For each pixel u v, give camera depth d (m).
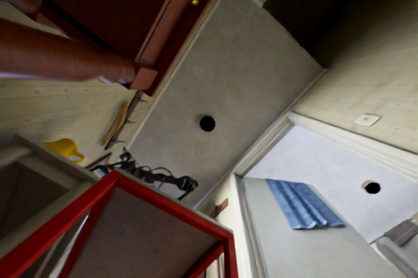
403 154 0.670
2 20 0.148
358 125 0.953
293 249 1.134
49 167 0.575
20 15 0.385
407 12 1.196
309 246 1.172
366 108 0.979
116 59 0.298
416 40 0.980
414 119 0.730
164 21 0.359
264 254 1.075
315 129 1.248
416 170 0.610
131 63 0.353
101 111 0.981
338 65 1.537
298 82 1.756
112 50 0.399
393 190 2.203
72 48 0.208
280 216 1.426
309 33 3.013
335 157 2.057
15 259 0.243
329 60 1.748
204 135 2.008
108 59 0.284
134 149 2.108
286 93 1.801
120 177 0.482
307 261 1.063
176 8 0.368
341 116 1.107
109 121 1.163
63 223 0.312
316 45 2.367
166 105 1.891
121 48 0.351
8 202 0.655
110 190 0.486
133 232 0.585
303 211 1.463
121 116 1.293
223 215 1.602
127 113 1.312
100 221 0.571
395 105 0.842
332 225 1.383
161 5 0.322
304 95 1.733
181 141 2.047
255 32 1.605
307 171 2.142
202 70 1.744
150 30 0.339
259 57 1.682
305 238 1.234
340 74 1.420
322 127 1.176
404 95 0.835
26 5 0.314
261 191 1.752
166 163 2.167
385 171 2.105
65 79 0.215
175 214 0.510
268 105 1.853
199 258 0.624
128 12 0.328
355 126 0.966
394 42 1.120
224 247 0.526
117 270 0.666
